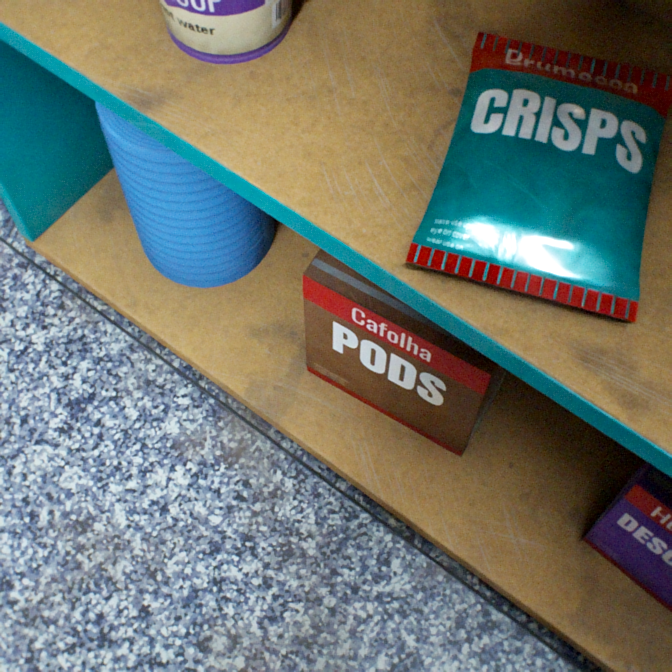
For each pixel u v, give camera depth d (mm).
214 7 508
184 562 807
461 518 757
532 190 473
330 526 823
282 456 854
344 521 826
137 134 691
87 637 777
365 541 817
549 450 785
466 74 549
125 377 891
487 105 503
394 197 506
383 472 775
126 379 890
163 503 832
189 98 539
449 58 555
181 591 795
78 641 775
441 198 482
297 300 853
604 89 512
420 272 483
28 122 781
